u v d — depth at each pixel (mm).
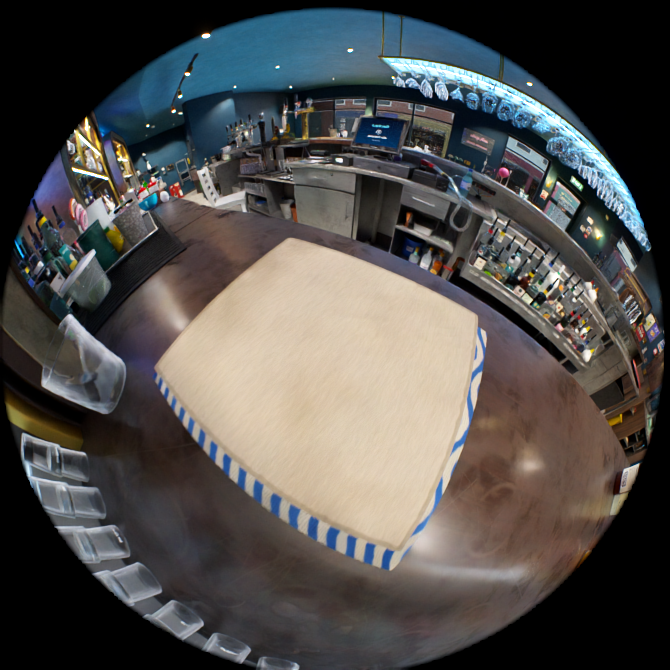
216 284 199
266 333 161
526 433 112
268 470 107
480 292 1620
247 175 1954
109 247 218
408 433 120
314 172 1170
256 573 65
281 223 273
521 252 689
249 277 198
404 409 129
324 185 1235
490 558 55
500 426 119
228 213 317
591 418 96
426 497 96
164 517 75
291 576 66
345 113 2778
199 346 153
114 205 955
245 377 140
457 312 177
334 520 91
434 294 190
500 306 1549
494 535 68
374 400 133
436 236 1184
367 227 1677
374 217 1684
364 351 153
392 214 1606
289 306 176
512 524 68
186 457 107
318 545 83
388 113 2383
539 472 88
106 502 57
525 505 75
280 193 2099
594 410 100
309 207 1486
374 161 915
